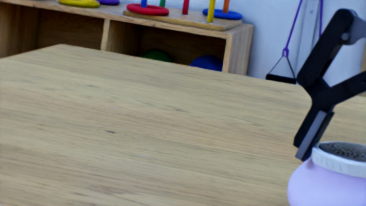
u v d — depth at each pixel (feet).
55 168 2.207
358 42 10.532
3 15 10.486
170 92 3.385
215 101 3.330
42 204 1.931
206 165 2.424
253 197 2.190
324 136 2.986
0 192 1.972
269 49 10.830
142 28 11.141
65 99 3.012
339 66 10.636
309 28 10.605
